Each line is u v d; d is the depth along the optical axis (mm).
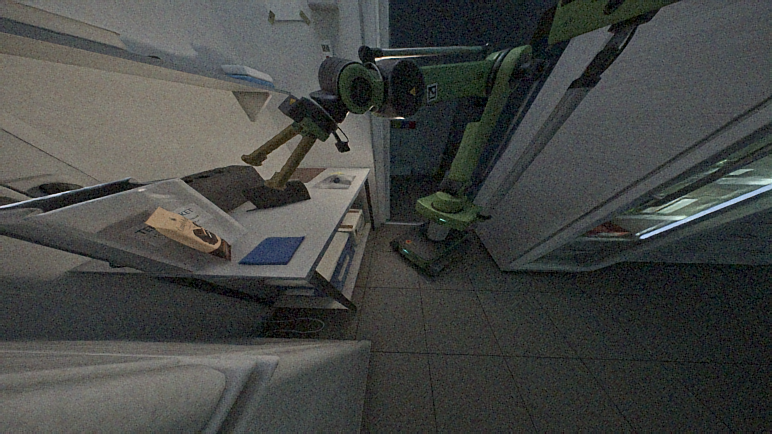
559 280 1127
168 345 209
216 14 575
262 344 283
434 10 1826
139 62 304
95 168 357
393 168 3057
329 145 960
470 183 743
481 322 885
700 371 723
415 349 777
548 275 1163
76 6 330
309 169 994
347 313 916
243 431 101
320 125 250
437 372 707
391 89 254
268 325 857
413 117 2716
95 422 52
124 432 57
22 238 215
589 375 706
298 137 926
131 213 254
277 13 568
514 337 826
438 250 1094
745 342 822
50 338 264
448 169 2358
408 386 669
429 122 2440
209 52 560
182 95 496
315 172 941
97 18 353
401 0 1778
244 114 696
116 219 241
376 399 637
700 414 616
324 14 568
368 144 949
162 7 447
